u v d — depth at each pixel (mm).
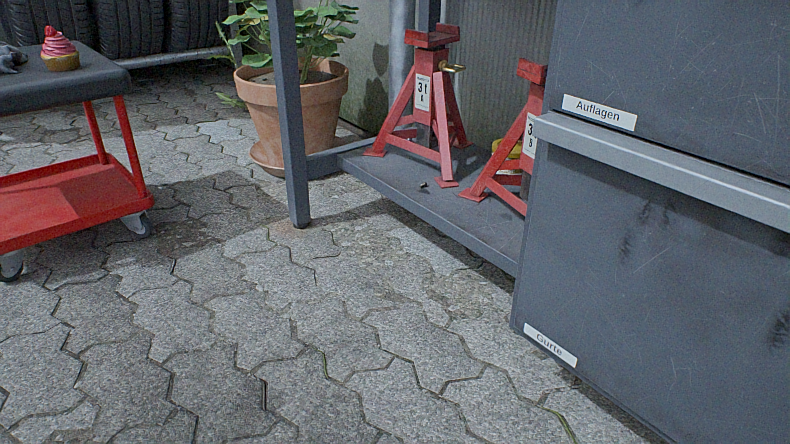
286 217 1351
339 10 1387
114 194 1264
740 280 484
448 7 1324
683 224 511
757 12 412
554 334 696
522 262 728
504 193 999
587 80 546
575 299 648
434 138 1214
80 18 1802
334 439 786
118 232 1282
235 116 1997
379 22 1608
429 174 1180
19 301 1054
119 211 1167
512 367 916
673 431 592
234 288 1097
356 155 1267
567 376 899
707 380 540
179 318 1016
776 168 434
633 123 520
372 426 809
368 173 1182
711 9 436
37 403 839
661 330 565
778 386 485
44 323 1000
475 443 784
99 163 1414
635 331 592
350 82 1837
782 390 484
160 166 1608
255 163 1633
